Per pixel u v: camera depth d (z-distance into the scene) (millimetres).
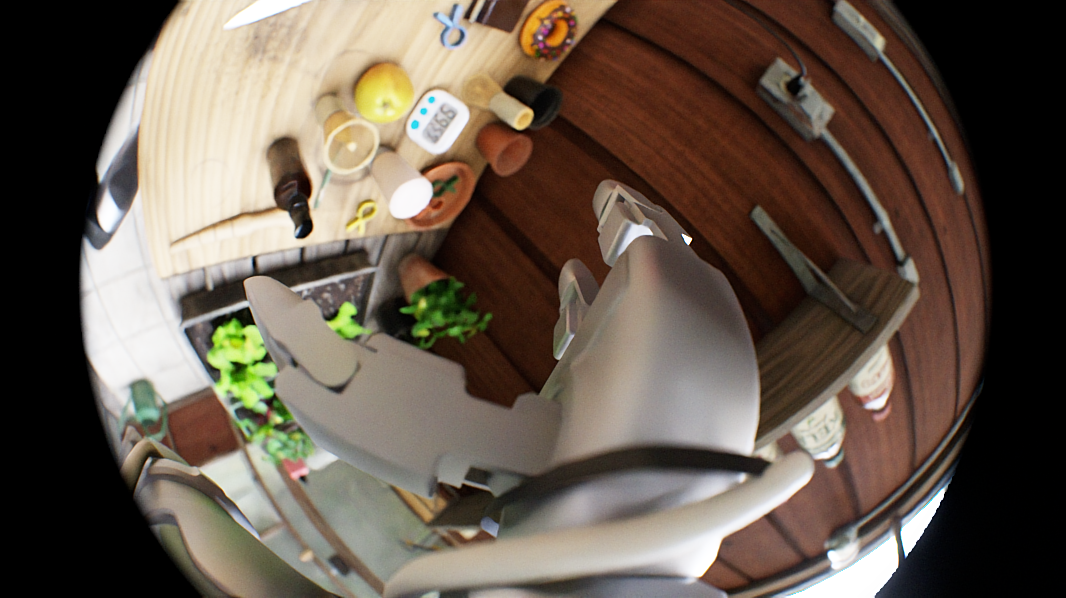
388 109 224
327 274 355
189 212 127
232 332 218
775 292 344
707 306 50
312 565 5164
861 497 203
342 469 7945
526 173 514
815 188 280
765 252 343
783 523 351
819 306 266
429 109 299
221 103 98
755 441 216
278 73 132
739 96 301
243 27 60
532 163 503
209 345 206
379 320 601
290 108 173
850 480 247
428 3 184
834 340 198
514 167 474
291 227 282
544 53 317
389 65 204
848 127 203
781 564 324
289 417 404
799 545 307
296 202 172
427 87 288
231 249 210
